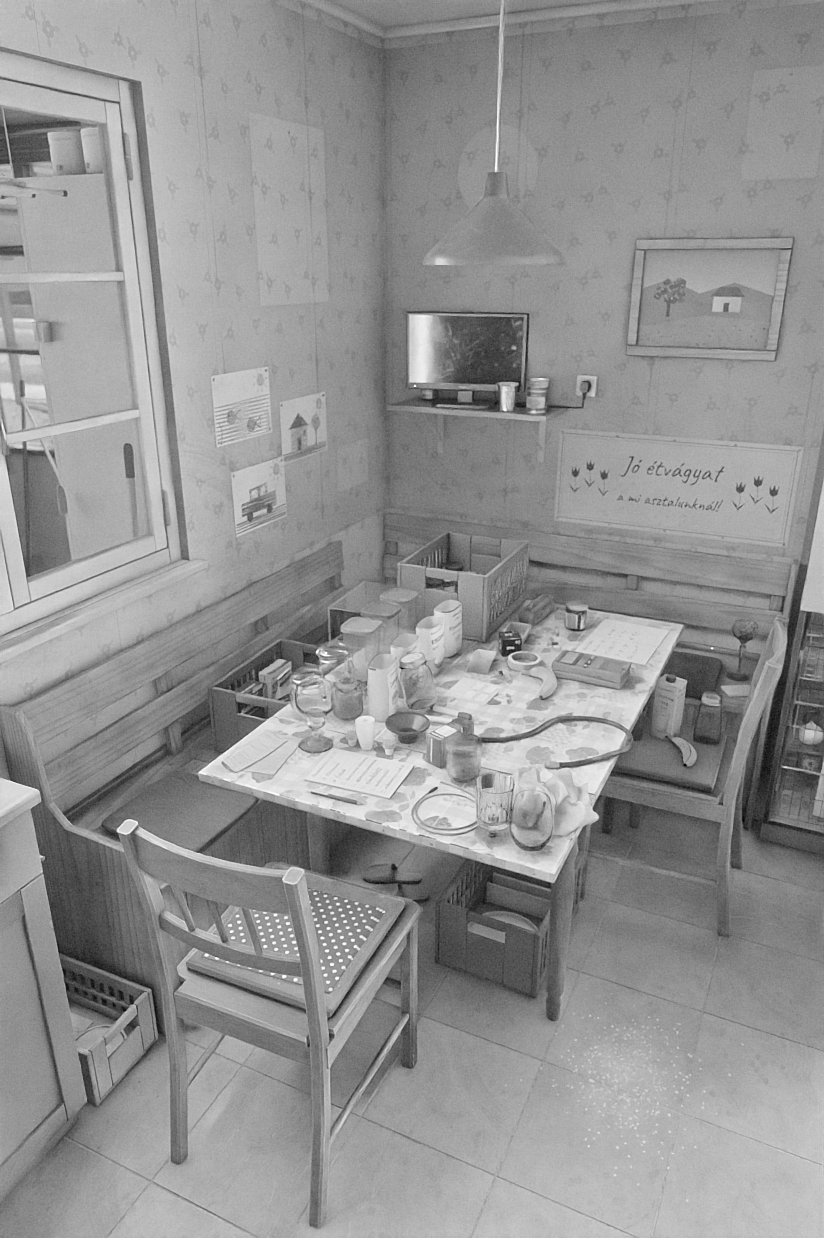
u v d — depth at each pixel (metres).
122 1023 2.113
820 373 2.927
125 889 2.128
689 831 3.097
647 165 2.937
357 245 3.241
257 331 2.788
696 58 2.776
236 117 2.536
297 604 3.276
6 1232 1.815
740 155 2.814
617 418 3.262
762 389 3.019
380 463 3.688
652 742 2.706
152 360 2.435
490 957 2.404
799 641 2.714
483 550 3.627
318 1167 1.781
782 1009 2.358
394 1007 2.364
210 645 2.751
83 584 2.341
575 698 2.388
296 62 2.742
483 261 1.901
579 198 3.061
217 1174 1.931
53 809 2.151
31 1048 1.828
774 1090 2.128
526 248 1.914
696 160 2.871
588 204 3.055
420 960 2.524
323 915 1.984
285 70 2.700
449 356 3.251
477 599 2.683
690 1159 1.964
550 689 2.386
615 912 2.711
